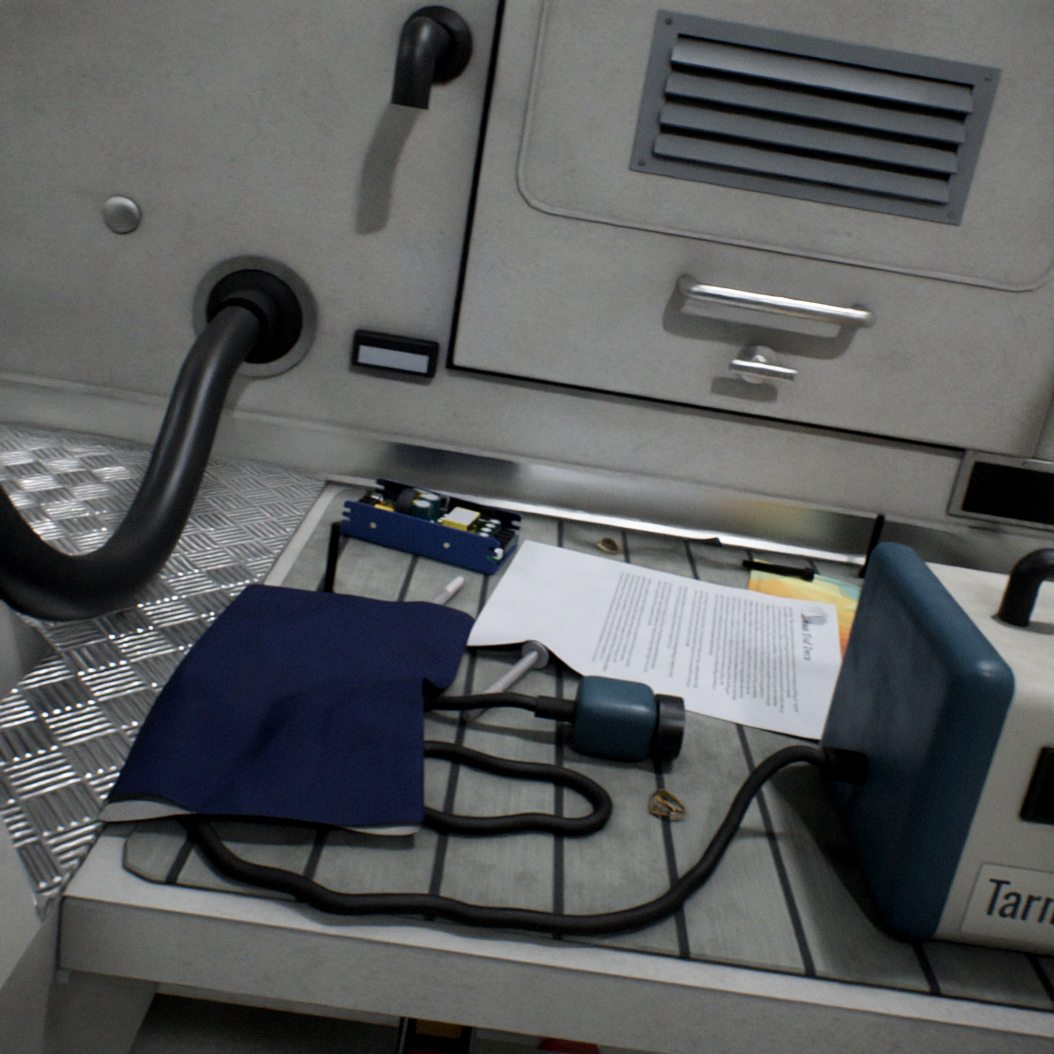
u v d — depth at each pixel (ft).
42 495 2.797
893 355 3.085
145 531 2.346
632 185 2.961
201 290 3.097
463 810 1.839
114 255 3.089
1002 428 3.141
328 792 1.733
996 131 2.911
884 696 1.839
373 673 2.190
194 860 1.619
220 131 2.991
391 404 3.203
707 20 2.836
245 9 2.902
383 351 3.106
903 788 1.700
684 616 2.726
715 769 2.088
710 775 2.065
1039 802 1.608
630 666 2.425
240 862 1.592
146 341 3.158
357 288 3.108
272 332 3.011
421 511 2.831
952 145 2.936
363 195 3.035
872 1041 1.585
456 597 2.624
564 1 2.832
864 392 3.116
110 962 1.561
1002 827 1.634
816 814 1.999
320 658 2.183
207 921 1.542
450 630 2.335
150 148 3.005
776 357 3.079
